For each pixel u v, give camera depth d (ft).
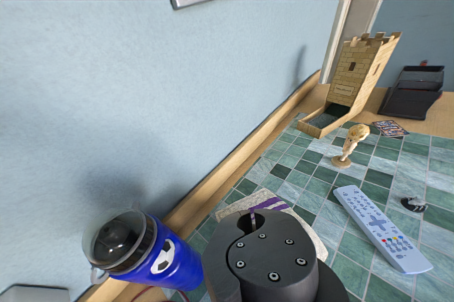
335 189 1.262
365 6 4.150
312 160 1.596
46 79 0.540
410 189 1.204
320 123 1.943
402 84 1.735
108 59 0.639
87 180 0.754
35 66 0.513
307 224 1.096
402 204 1.140
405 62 5.173
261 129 1.797
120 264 0.480
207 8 0.859
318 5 1.799
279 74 1.755
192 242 1.270
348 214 1.173
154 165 1.003
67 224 0.765
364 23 4.343
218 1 0.890
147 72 0.764
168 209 1.267
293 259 0.229
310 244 0.259
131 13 0.636
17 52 0.478
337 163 1.457
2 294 0.684
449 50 4.509
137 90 0.762
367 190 1.268
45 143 0.600
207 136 1.270
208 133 1.264
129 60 0.692
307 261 0.221
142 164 0.938
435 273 0.870
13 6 0.445
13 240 0.641
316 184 1.399
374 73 1.562
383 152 1.486
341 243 1.056
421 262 0.860
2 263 0.644
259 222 0.461
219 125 1.328
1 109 0.497
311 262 0.218
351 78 1.619
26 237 0.668
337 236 1.089
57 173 0.661
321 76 2.901
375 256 0.973
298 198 1.343
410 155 1.405
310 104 2.338
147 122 0.860
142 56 0.722
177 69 0.868
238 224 0.409
